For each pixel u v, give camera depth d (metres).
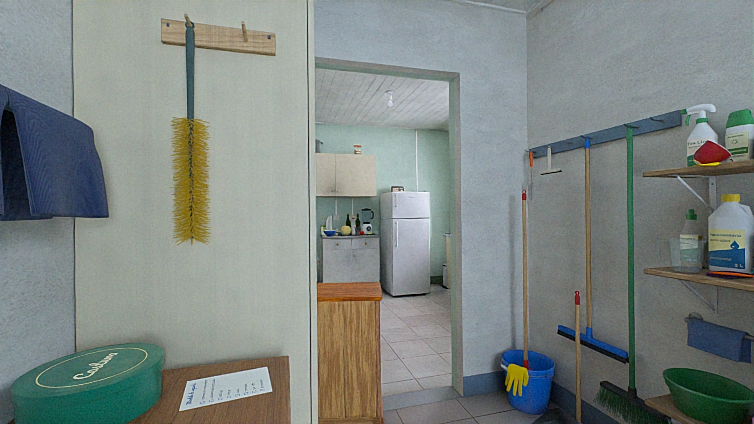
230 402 0.571
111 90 0.713
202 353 0.758
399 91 3.648
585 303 1.804
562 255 1.951
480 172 2.129
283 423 0.513
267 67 0.797
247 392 0.602
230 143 0.775
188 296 0.751
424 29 2.030
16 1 0.552
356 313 1.701
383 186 5.139
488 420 1.858
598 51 1.715
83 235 0.699
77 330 0.695
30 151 0.462
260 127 0.792
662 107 1.427
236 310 0.777
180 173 0.685
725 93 1.223
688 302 1.341
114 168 0.714
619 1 1.606
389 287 4.623
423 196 4.592
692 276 1.117
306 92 0.821
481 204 2.131
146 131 0.730
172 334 0.742
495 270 2.156
